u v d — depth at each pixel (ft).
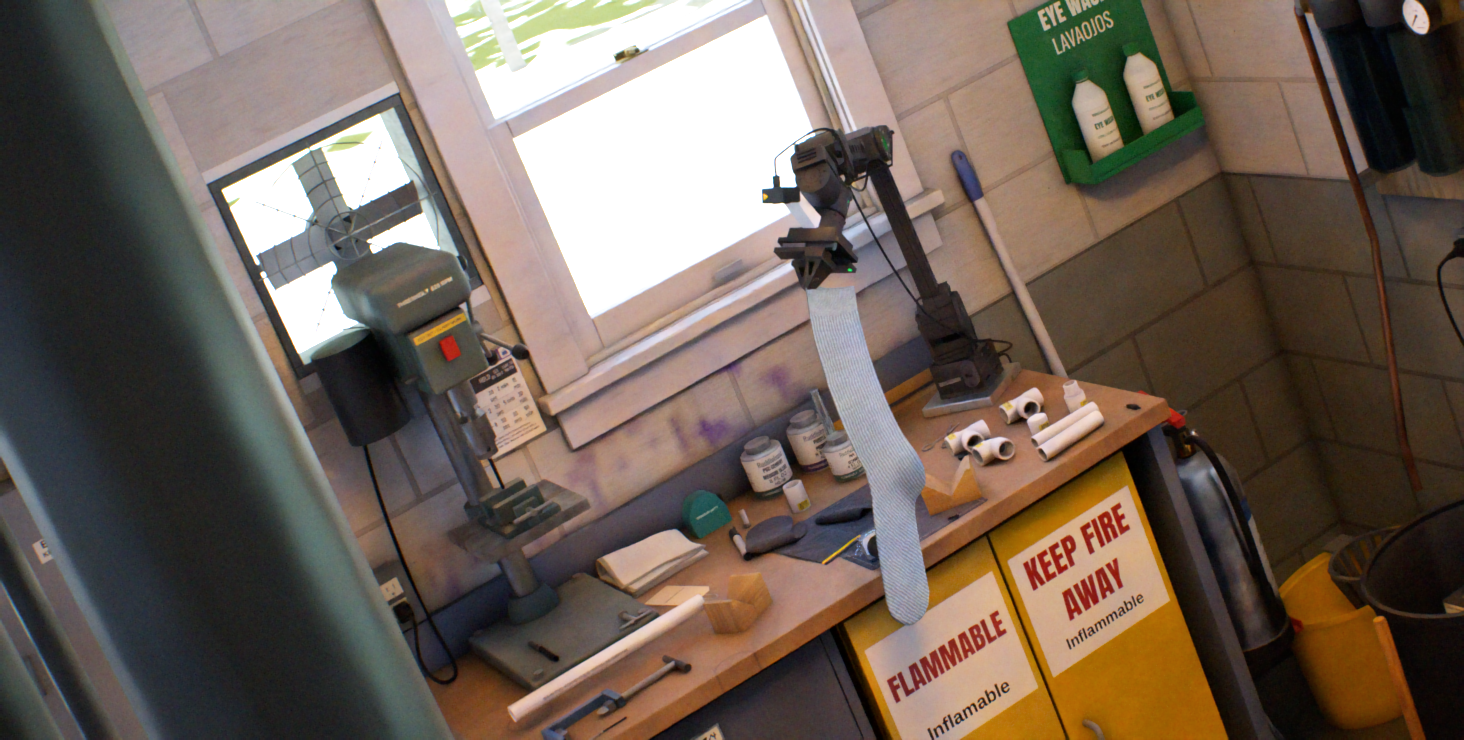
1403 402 14.956
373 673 0.595
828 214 11.423
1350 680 14.770
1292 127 14.597
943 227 14.529
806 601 12.074
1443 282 14.022
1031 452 12.821
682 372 13.711
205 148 12.305
